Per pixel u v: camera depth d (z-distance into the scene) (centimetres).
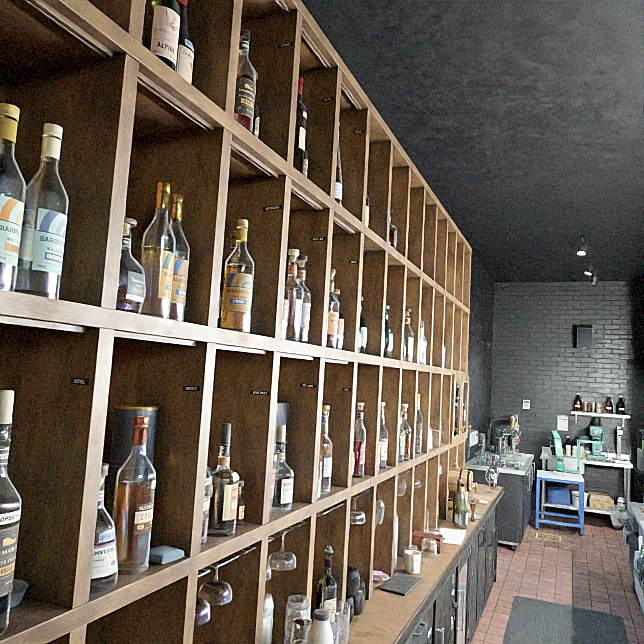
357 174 239.3
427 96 343.6
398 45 293.1
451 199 533.0
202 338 134.4
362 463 250.5
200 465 134.7
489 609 478.5
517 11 261.1
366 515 255.9
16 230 92.5
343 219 218.5
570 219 573.5
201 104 132.7
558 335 897.8
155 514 136.8
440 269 394.9
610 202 515.3
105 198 108.4
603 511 794.7
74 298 108.6
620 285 871.1
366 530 255.1
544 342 904.8
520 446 901.2
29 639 92.2
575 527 783.8
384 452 277.8
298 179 180.1
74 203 111.5
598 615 478.4
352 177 240.1
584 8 256.4
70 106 115.1
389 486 287.9
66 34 105.7
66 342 108.2
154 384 141.4
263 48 181.9
